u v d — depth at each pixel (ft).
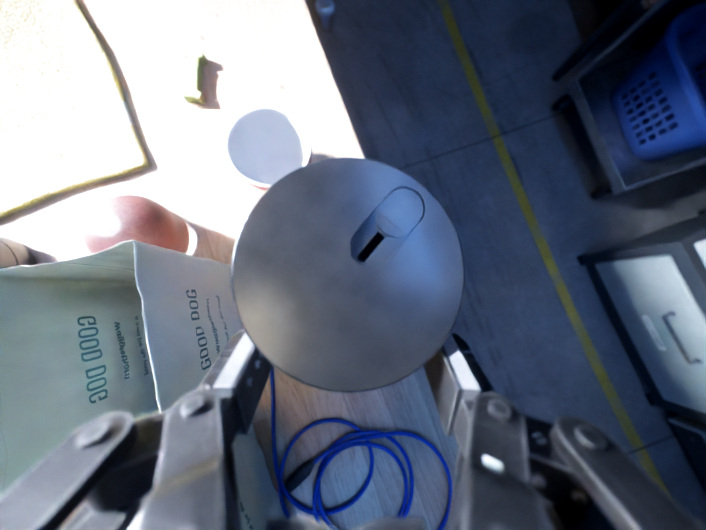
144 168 1.003
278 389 0.958
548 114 4.334
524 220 4.120
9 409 0.486
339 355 0.281
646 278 3.383
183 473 0.181
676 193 4.321
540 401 3.842
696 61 3.674
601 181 4.270
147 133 1.024
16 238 0.956
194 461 0.188
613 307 3.889
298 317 0.282
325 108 1.083
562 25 4.505
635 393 3.946
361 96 4.154
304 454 0.941
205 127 1.041
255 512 0.791
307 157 0.875
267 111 0.897
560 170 4.247
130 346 0.741
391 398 0.981
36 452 0.506
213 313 0.759
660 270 3.229
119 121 1.004
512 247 4.060
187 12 1.084
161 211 0.852
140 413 0.740
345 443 0.930
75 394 0.584
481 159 4.179
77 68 1.017
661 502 0.178
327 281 0.288
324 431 0.954
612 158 3.683
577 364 3.935
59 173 0.971
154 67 1.052
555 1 4.539
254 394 0.298
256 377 0.303
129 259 0.581
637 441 3.873
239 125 0.890
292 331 0.280
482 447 0.200
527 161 4.227
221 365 0.289
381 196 0.302
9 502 0.171
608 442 0.210
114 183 0.996
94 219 0.779
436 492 0.958
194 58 1.028
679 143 3.332
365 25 4.282
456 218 4.049
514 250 4.057
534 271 4.043
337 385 0.277
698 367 3.268
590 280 4.086
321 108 1.082
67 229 0.969
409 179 0.307
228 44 1.083
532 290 4.010
